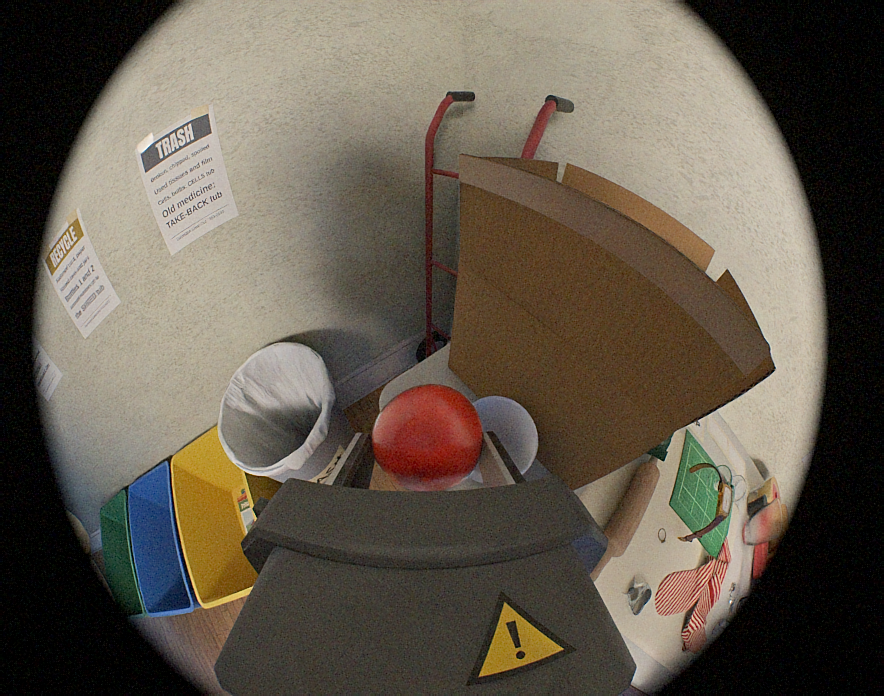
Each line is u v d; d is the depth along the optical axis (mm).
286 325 690
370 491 60
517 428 256
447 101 454
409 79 451
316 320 764
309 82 324
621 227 96
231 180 354
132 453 346
